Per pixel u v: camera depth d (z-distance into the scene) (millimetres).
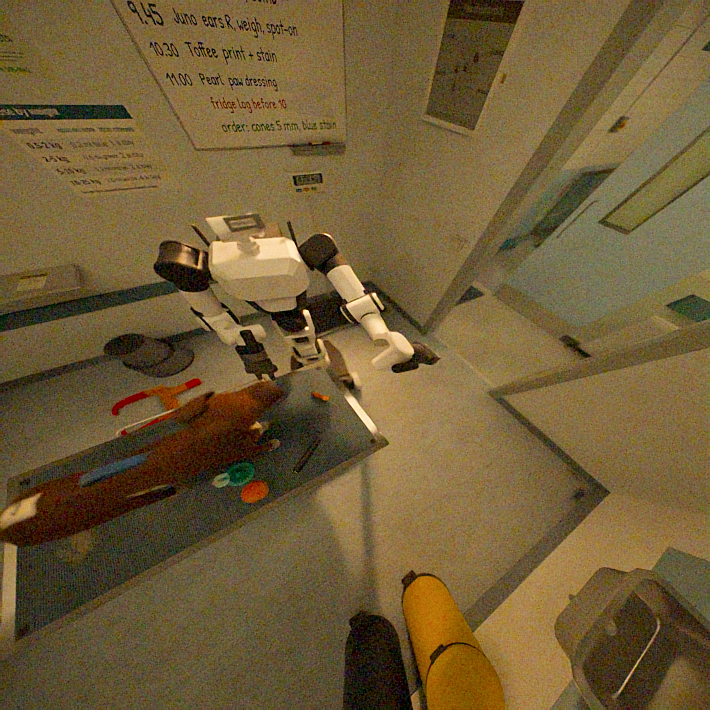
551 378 1292
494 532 1361
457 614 977
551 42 638
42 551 618
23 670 964
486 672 773
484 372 2014
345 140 1187
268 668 1015
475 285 2722
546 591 1071
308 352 1265
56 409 1567
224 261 579
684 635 677
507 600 1119
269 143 1059
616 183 1391
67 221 992
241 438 380
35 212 926
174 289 1495
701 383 799
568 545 1239
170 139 917
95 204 985
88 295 1300
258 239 645
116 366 1781
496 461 1593
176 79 793
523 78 719
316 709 964
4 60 643
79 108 762
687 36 1746
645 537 1086
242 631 1070
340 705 975
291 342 1090
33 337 1370
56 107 742
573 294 1932
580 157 2473
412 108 1049
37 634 541
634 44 544
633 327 1698
